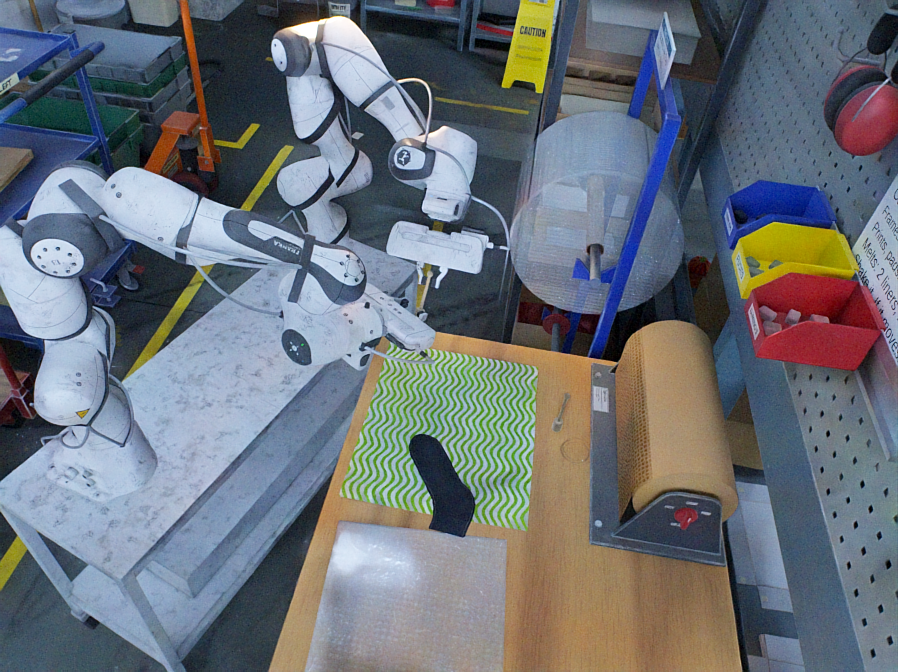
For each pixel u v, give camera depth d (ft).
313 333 3.809
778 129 4.499
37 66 6.619
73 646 5.975
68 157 7.617
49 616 6.137
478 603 3.715
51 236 3.076
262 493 6.085
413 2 16.361
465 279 10.164
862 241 3.183
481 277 10.233
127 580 4.314
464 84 15.018
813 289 3.124
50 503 4.563
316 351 3.813
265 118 13.095
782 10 4.774
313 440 6.638
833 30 3.888
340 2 16.192
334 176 5.611
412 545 3.940
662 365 4.258
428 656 3.498
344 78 4.631
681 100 8.385
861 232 3.227
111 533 4.454
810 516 3.253
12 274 3.362
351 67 4.593
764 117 4.800
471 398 4.780
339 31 4.636
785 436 3.661
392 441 4.451
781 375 3.838
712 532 3.875
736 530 6.565
